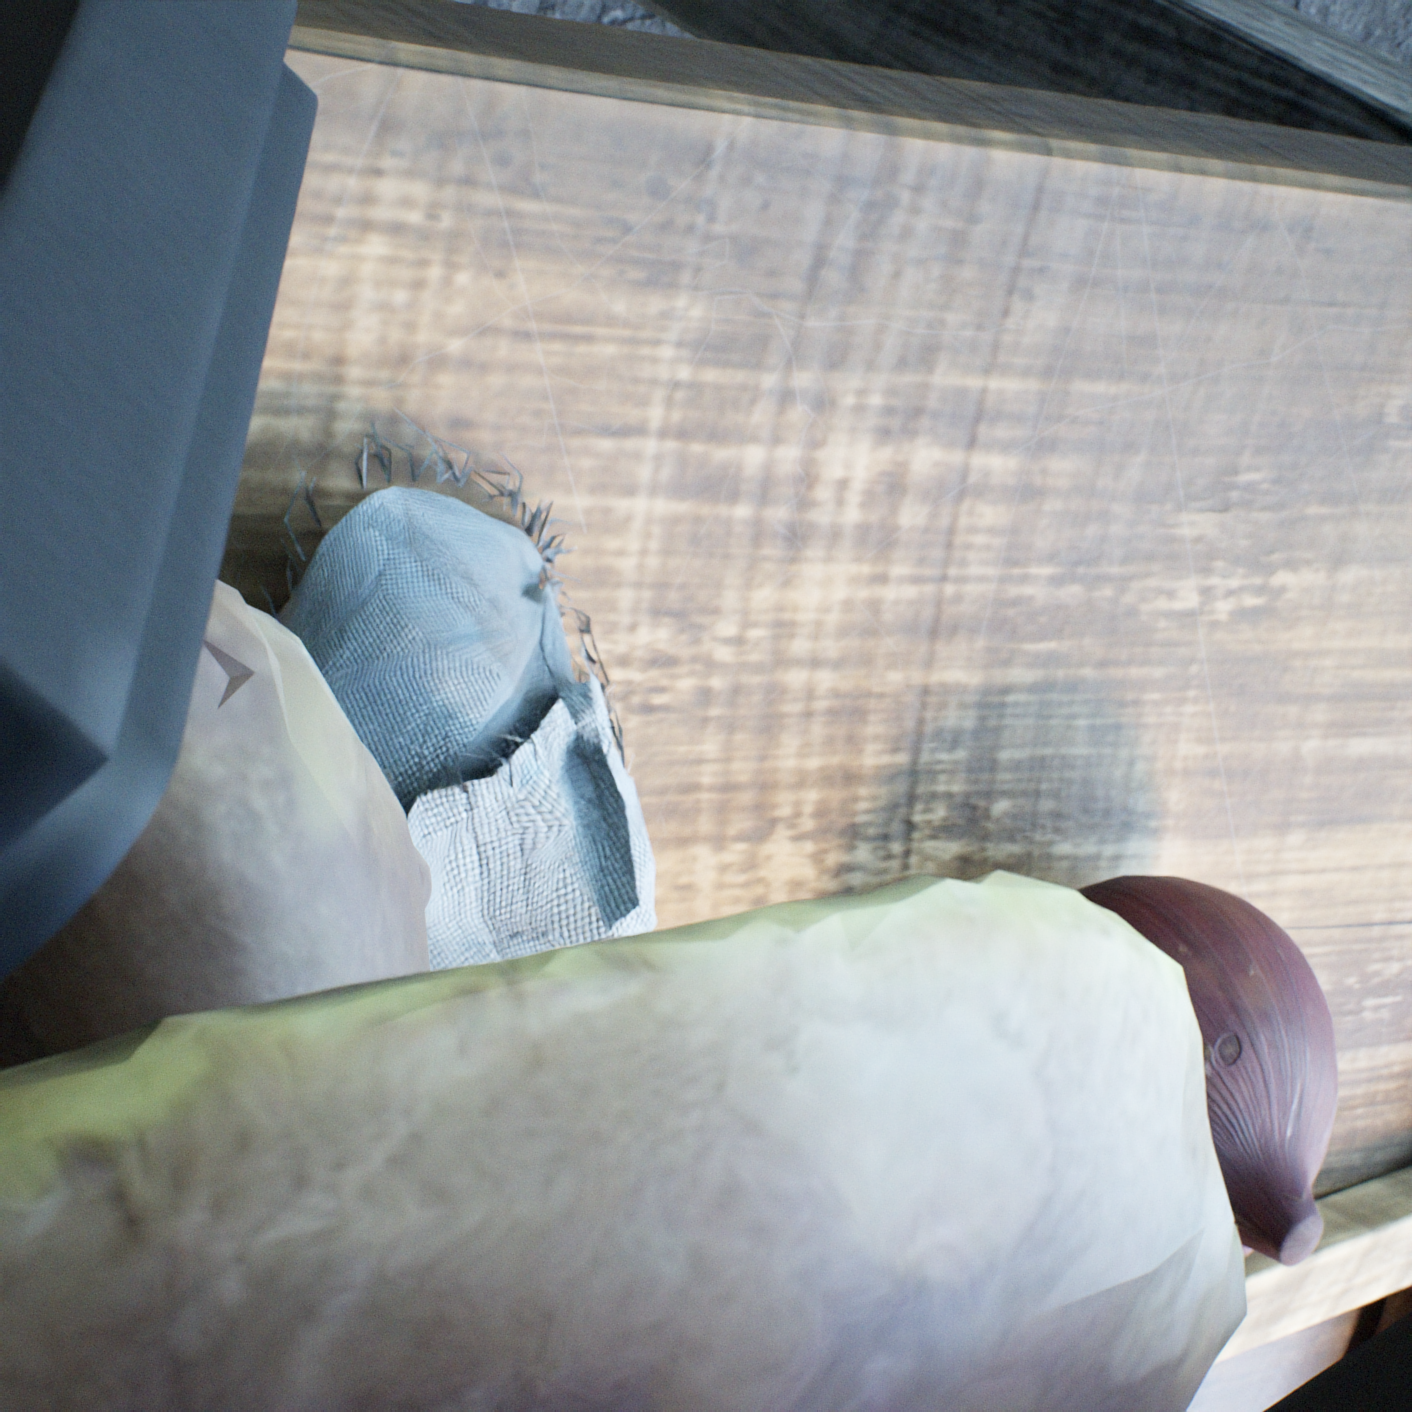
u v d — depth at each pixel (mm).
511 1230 76
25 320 65
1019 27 761
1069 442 526
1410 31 1893
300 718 104
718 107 453
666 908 519
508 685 438
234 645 103
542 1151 77
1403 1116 679
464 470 443
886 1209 81
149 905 100
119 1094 75
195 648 65
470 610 435
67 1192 75
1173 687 570
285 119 87
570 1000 77
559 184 442
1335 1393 110
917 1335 82
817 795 528
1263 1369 692
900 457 504
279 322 426
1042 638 543
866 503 504
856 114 470
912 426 503
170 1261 75
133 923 100
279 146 85
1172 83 733
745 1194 78
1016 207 495
